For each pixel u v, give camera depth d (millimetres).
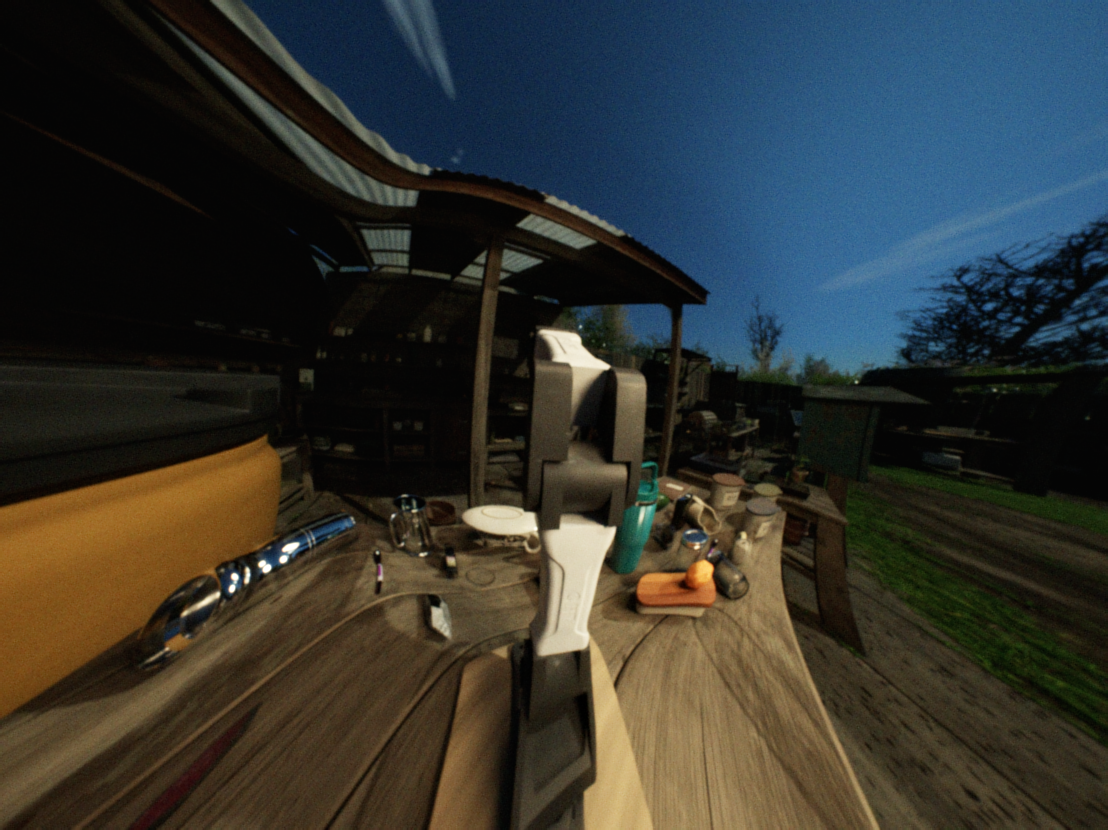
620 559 534
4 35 944
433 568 462
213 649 292
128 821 233
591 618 362
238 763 232
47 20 666
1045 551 2023
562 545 182
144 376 443
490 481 2812
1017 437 4313
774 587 381
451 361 3471
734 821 216
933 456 3570
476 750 204
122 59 686
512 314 3914
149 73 694
